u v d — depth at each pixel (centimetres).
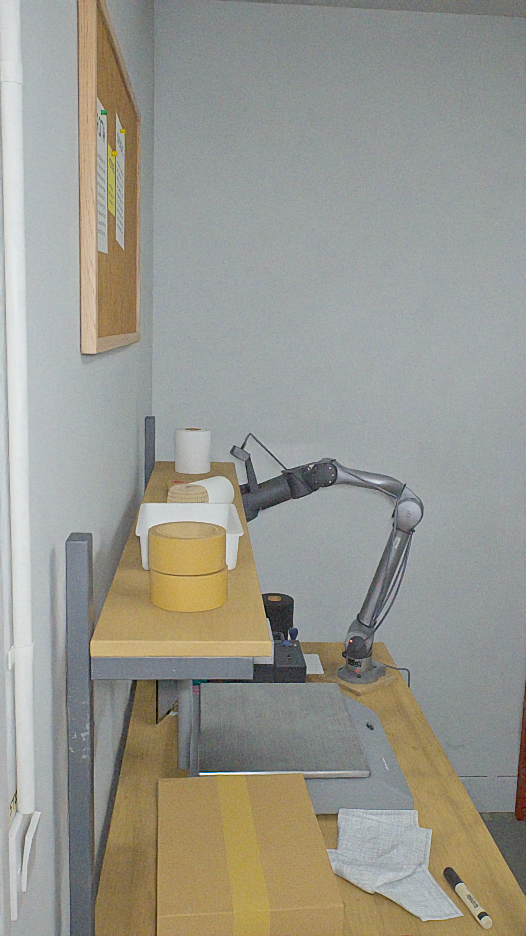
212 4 260.4
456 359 284.0
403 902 130.3
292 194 271.5
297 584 293.4
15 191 70.1
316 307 278.0
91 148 112.2
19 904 78.3
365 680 209.7
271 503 207.5
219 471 212.0
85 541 95.6
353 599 295.7
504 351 284.6
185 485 154.1
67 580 96.2
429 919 127.5
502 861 143.0
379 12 264.1
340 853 142.8
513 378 286.4
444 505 292.2
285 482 207.3
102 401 143.3
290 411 283.1
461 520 293.5
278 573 292.2
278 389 281.6
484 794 310.4
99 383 138.9
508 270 280.2
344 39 264.7
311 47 264.4
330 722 168.8
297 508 288.9
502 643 302.2
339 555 292.7
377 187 272.9
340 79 266.6
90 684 99.5
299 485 207.6
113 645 97.8
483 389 286.3
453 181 274.2
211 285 274.5
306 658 216.4
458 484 291.3
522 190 276.2
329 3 260.2
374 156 271.2
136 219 188.4
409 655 300.6
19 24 68.5
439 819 154.7
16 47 68.4
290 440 284.8
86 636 97.4
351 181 272.0
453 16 265.8
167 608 108.4
